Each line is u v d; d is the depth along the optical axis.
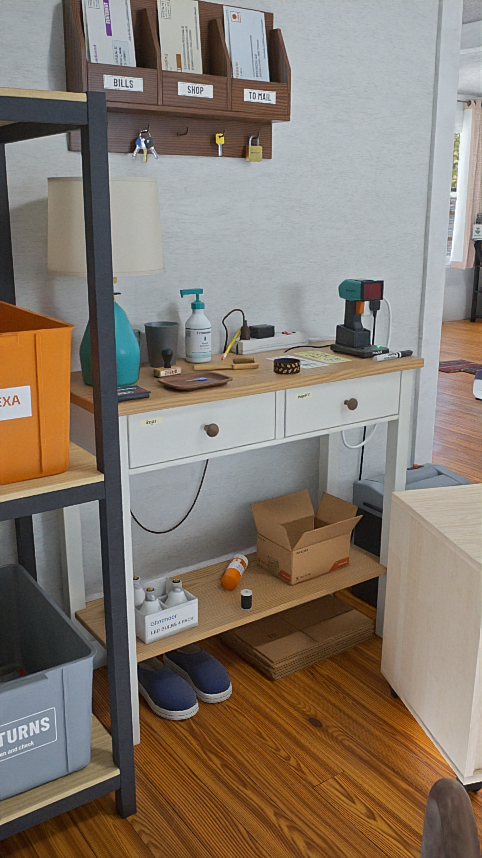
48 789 1.435
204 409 1.634
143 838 1.477
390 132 2.190
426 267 2.377
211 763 1.681
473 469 3.561
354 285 1.945
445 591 1.567
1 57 1.556
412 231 2.328
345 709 1.864
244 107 1.807
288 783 1.623
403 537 1.743
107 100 1.617
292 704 1.883
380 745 1.739
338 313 2.233
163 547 2.069
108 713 1.844
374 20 2.068
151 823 1.514
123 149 1.738
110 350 1.274
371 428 2.421
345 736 1.769
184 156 1.841
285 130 1.987
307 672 2.013
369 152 2.163
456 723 1.556
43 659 1.682
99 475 1.319
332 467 2.262
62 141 1.667
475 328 7.605
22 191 1.643
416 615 1.704
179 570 2.117
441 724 1.619
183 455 1.630
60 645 1.580
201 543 2.139
